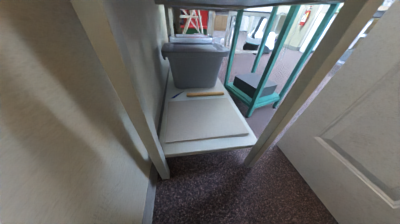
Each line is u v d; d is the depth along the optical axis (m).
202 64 0.834
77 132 0.191
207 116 0.693
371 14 0.209
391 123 0.337
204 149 0.539
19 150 0.120
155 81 0.779
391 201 0.348
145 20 0.629
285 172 0.656
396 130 0.329
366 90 0.380
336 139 0.471
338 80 0.448
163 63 1.176
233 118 0.687
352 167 0.432
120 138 0.318
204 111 0.728
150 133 0.341
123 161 0.324
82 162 0.196
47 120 0.148
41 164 0.138
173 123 0.639
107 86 0.277
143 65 0.553
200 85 0.965
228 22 1.741
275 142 0.816
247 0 0.373
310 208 0.530
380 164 0.363
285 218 0.501
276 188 0.592
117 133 0.305
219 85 1.041
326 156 0.509
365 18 0.212
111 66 0.206
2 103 0.110
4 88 0.112
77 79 0.197
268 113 1.063
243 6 0.564
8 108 0.114
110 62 0.201
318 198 0.562
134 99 0.257
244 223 0.486
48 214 0.140
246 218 0.498
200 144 0.559
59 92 0.166
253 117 1.013
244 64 2.142
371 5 0.199
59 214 0.153
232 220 0.492
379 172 0.366
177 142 0.563
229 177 0.627
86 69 0.218
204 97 0.880
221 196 0.559
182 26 2.024
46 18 0.153
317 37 0.718
